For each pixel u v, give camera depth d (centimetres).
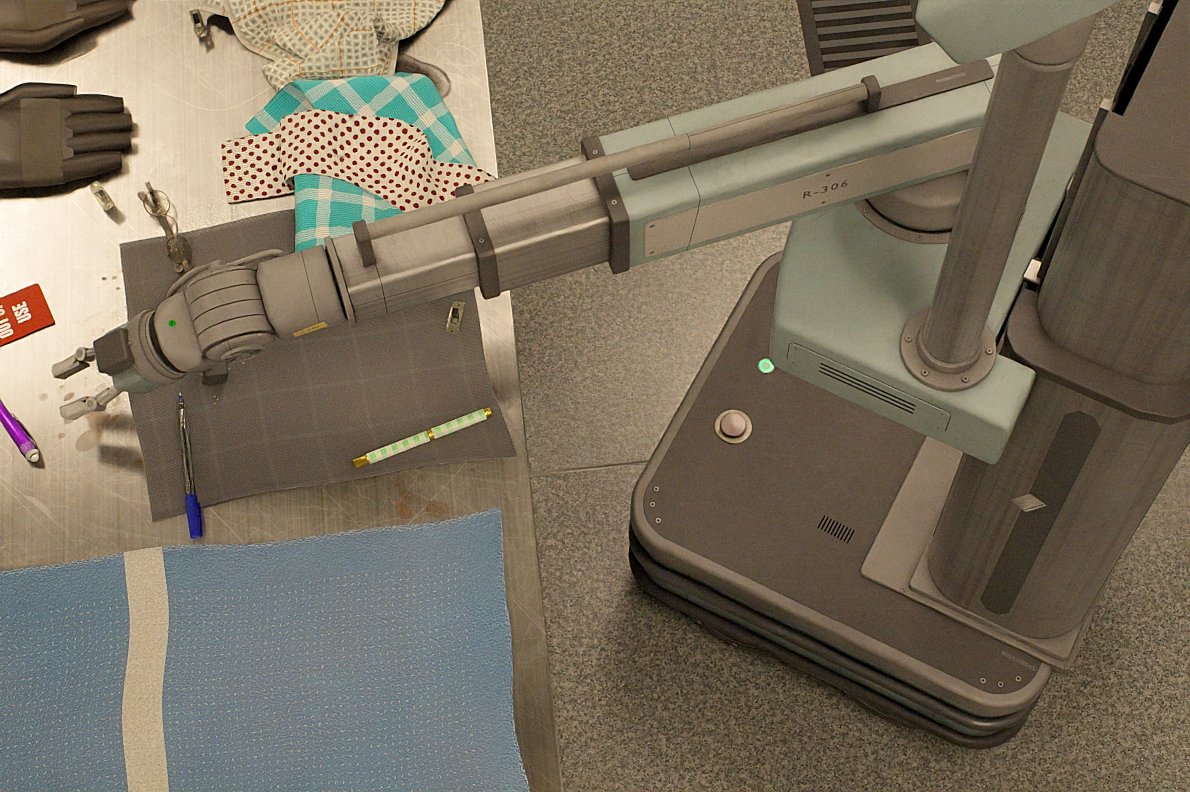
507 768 172.2
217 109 203.0
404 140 199.7
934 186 187.5
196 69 205.2
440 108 200.0
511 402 188.1
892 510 247.9
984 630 240.8
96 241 196.4
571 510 278.6
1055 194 193.0
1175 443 189.3
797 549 246.5
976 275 168.0
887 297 188.3
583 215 175.4
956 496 222.4
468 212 172.5
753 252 296.3
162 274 194.5
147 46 206.5
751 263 295.5
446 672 176.2
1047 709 265.2
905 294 188.4
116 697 175.6
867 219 192.0
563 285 294.3
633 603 272.5
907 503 248.3
